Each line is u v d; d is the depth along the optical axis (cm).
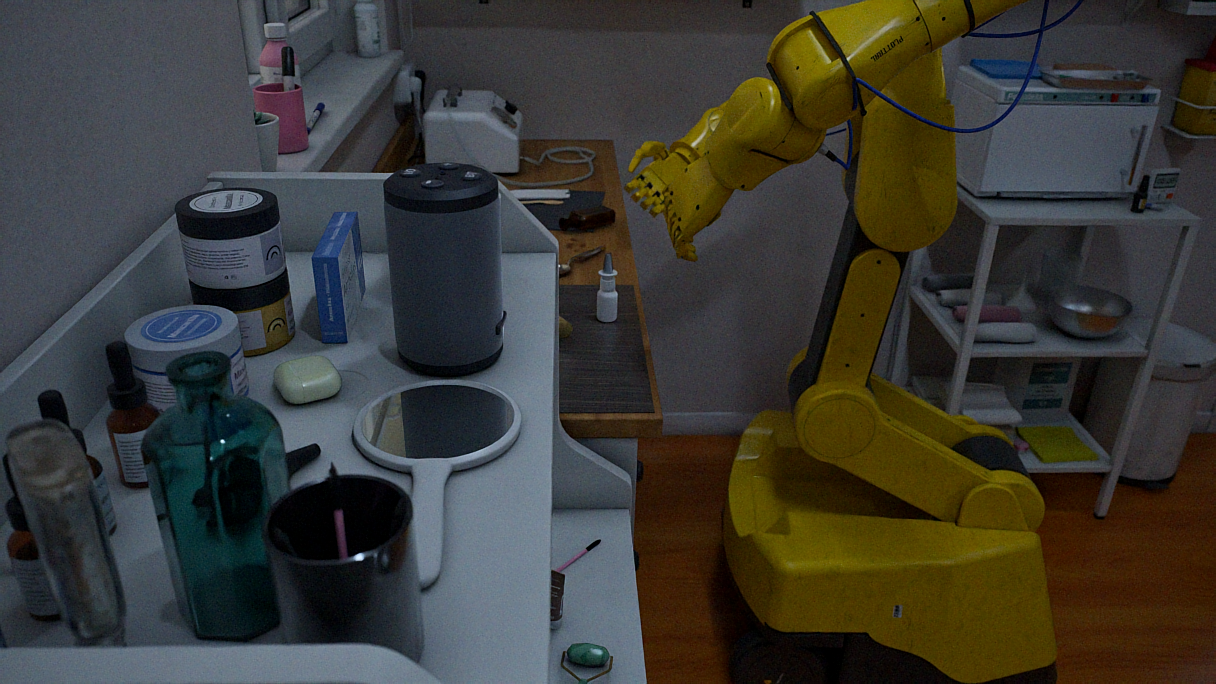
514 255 101.5
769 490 197.4
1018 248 250.5
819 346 170.8
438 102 205.2
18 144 65.6
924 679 173.4
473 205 71.2
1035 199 213.3
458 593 54.7
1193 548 230.9
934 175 148.9
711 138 108.2
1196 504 247.0
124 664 38.9
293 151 133.9
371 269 97.2
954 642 171.7
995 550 170.0
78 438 55.6
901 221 152.7
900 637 170.5
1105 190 210.3
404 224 71.3
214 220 74.0
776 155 106.6
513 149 200.6
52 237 70.0
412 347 76.1
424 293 73.3
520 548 58.4
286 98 130.5
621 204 188.8
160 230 84.6
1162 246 251.8
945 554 168.0
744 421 270.7
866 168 149.3
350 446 68.1
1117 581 219.6
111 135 79.2
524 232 101.4
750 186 109.8
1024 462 234.0
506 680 49.0
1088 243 246.5
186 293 88.2
